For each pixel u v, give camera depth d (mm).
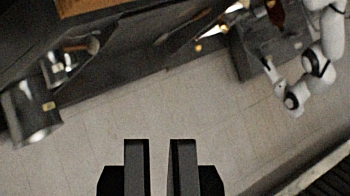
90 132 3382
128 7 2674
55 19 2494
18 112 2809
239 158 4114
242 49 4242
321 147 4753
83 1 1626
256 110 4356
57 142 3230
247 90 4347
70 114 3327
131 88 3654
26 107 2806
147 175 173
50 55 2620
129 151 177
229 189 3978
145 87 3728
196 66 4068
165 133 3740
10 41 2689
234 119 4180
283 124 4517
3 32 2708
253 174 4165
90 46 2684
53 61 2620
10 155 3036
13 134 2836
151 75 3785
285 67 4711
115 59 3456
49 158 3175
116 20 2699
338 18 3090
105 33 2733
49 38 2535
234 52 4285
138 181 171
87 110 3407
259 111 4375
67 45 2623
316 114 4821
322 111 4885
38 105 2820
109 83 3385
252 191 4115
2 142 3026
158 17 3057
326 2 3033
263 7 4497
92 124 3405
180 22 3457
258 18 4424
